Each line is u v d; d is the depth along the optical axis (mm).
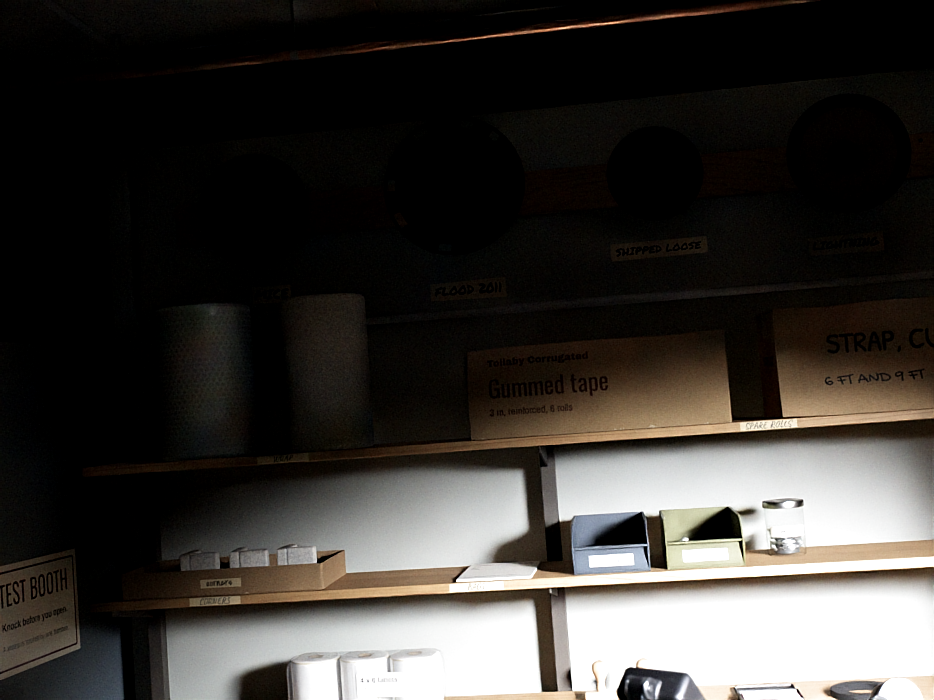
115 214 2652
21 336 7678
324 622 2550
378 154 2583
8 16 2473
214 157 2629
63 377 2497
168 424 2350
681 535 2388
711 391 2191
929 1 2828
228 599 2282
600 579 2195
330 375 2308
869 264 2442
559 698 2363
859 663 2408
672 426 2200
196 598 2290
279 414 2584
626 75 3292
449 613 2517
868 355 2158
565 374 2236
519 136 2546
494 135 2552
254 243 2515
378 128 2585
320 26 2690
